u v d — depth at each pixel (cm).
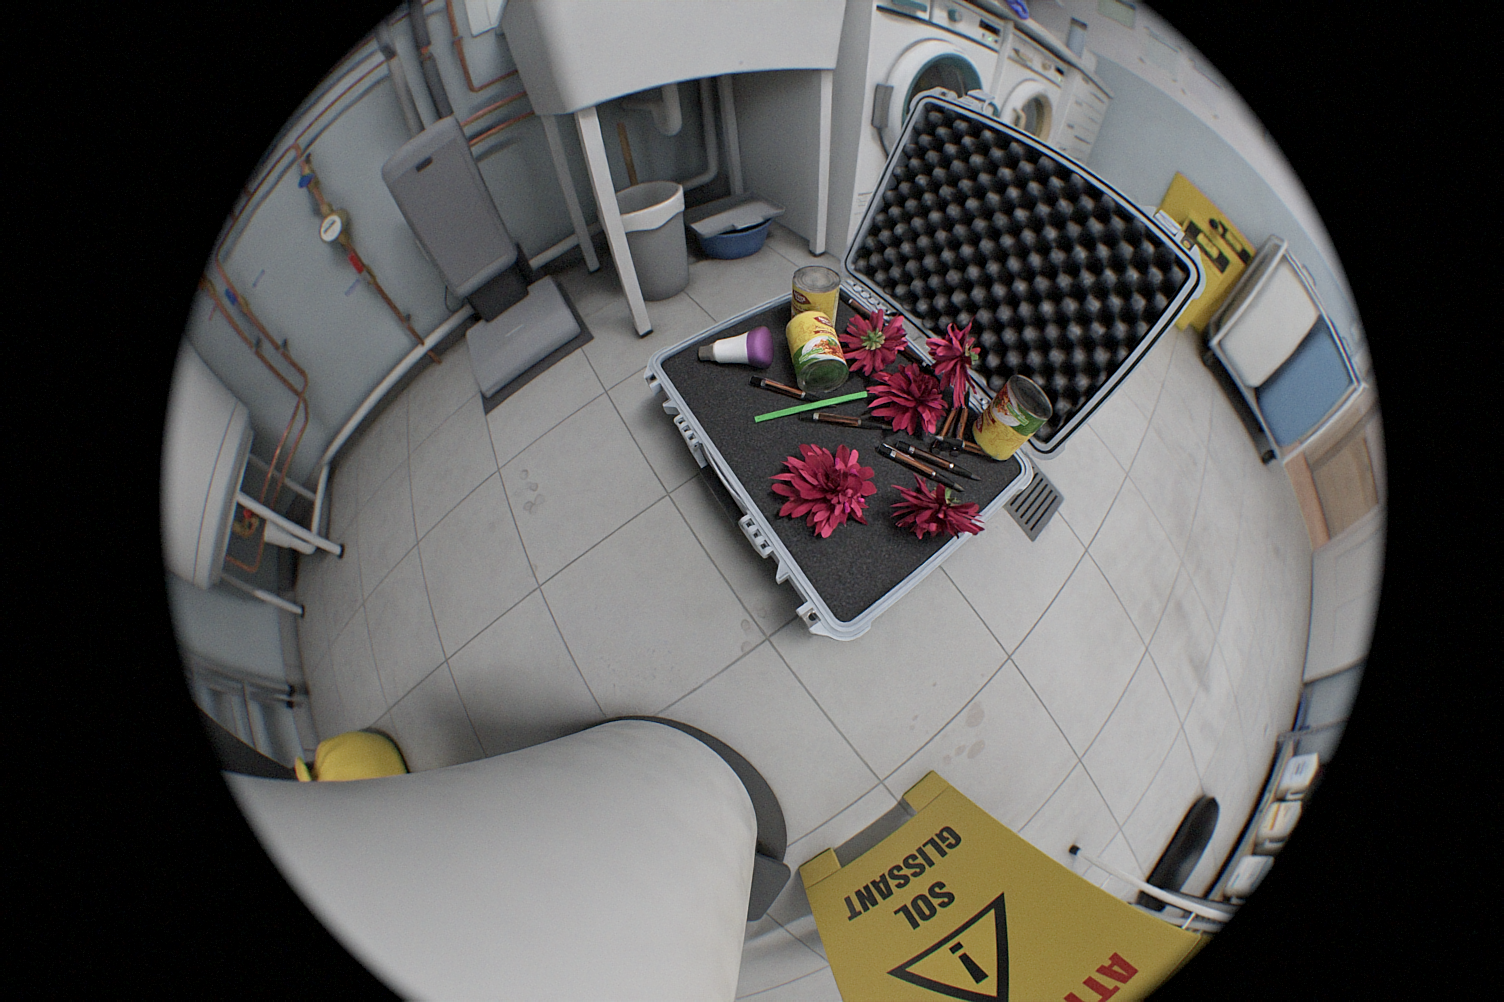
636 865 16.1
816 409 53.7
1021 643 54.3
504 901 7.0
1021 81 50.5
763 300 84.8
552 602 58.3
